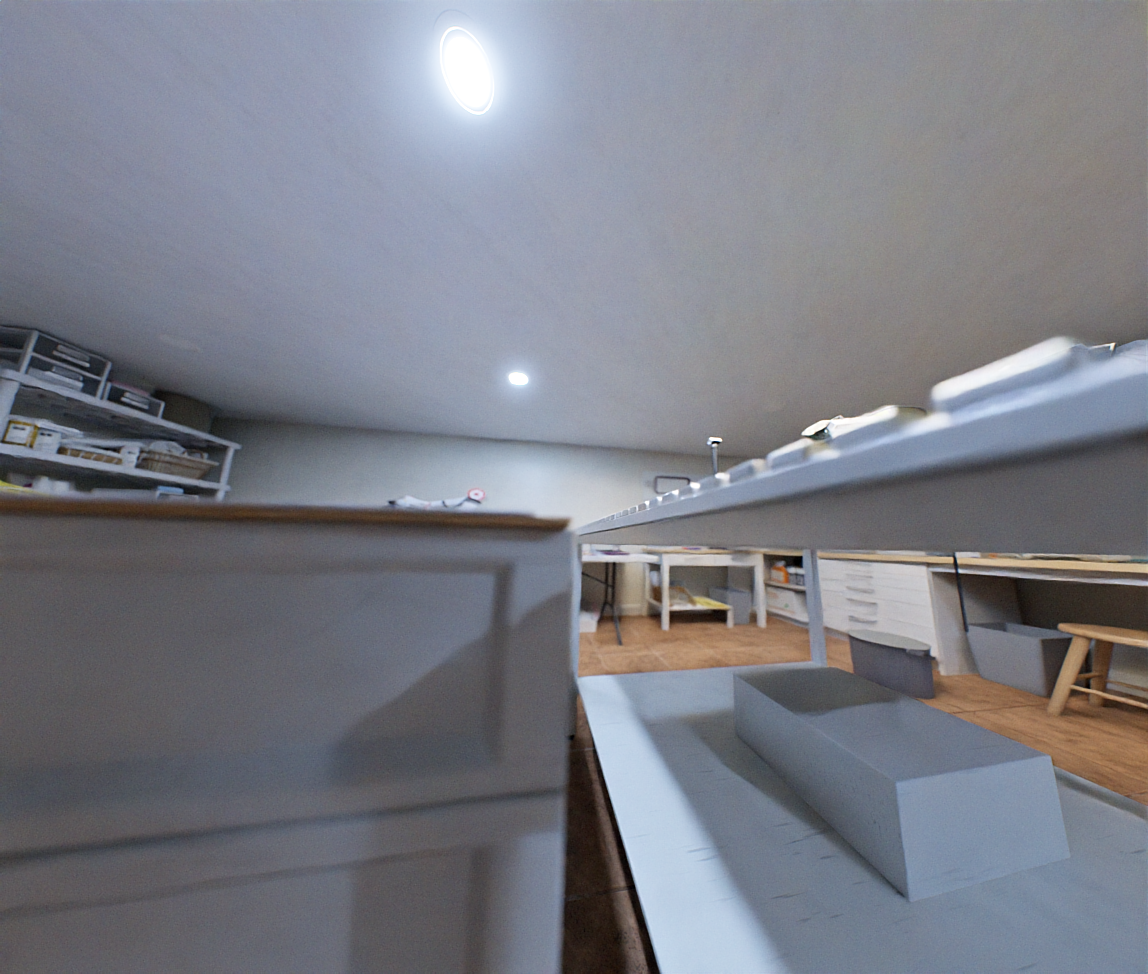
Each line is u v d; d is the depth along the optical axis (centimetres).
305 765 12.5
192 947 11.6
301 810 11.7
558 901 12.8
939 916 33.1
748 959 29.3
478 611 15.3
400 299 104.1
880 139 61.0
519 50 50.9
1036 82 53.2
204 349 134.3
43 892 10.2
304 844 11.6
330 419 210.3
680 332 117.4
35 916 11.0
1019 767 40.4
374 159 65.9
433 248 85.7
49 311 113.2
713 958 29.4
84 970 11.0
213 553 12.5
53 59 52.9
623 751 58.5
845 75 52.9
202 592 13.4
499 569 15.2
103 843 10.9
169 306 109.5
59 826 10.5
